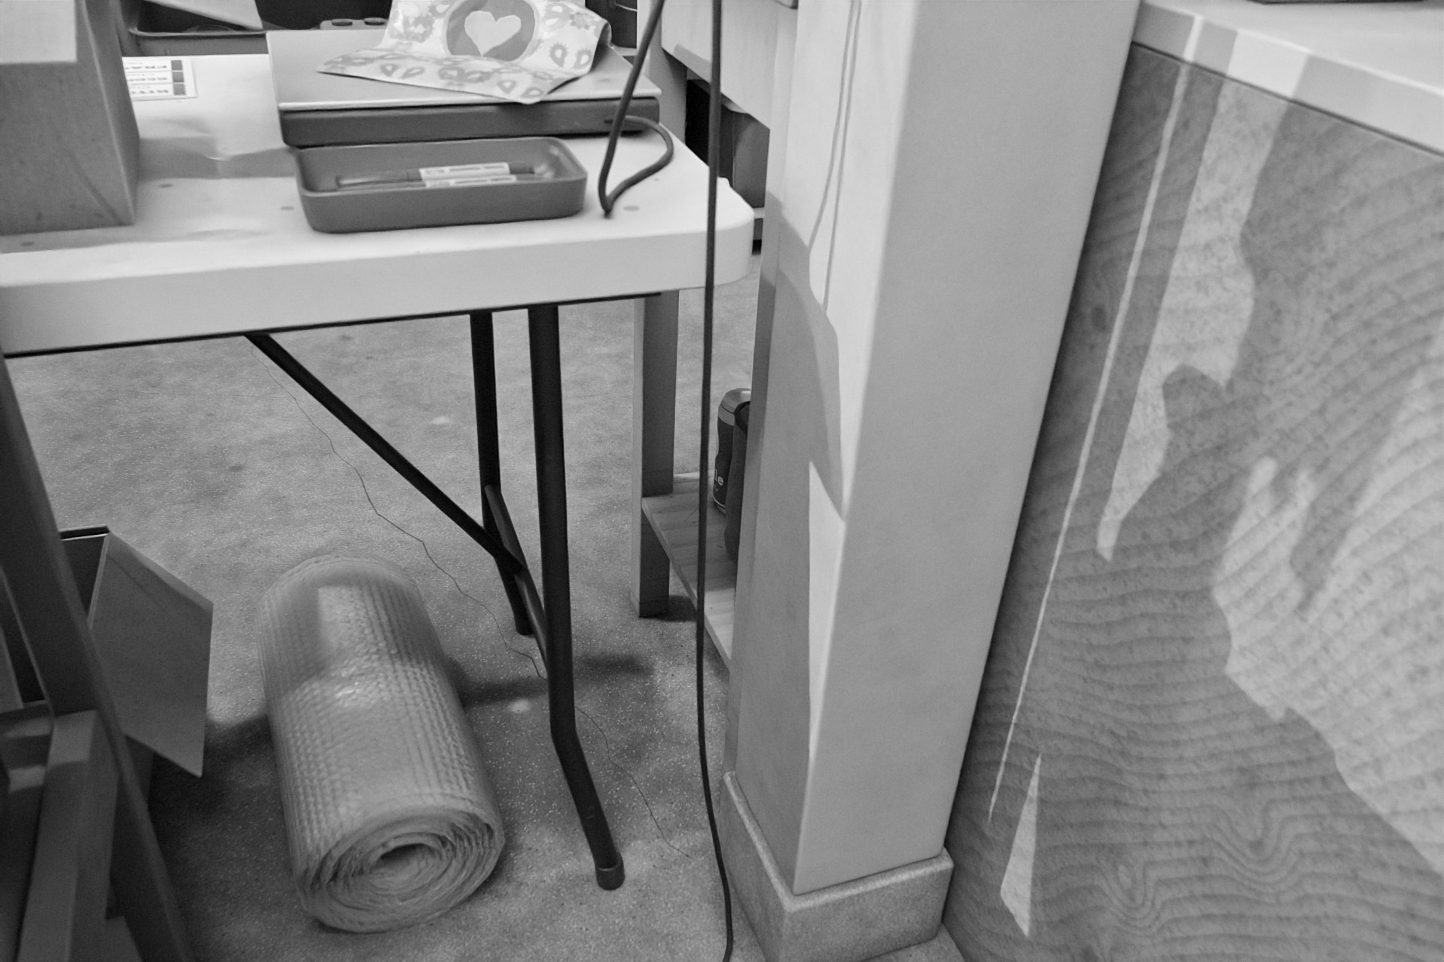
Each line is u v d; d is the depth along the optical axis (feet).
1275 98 2.128
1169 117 2.387
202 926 3.785
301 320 2.403
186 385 6.808
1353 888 2.222
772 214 3.087
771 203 3.083
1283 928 2.415
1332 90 2.009
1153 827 2.776
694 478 5.023
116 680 3.621
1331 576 2.164
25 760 2.343
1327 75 2.014
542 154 2.813
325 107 2.849
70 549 4.114
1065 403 2.863
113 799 2.433
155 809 4.177
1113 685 2.844
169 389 6.757
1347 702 2.171
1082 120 2.400
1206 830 2.598
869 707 3.170
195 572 5.337
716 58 2.300
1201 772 2.585
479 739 4.550
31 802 2.255
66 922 1.993
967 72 2.250
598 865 3.944
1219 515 2.417
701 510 2.915
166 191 2.629
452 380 7.035
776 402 3.060
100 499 5.786
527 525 5.793
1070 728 3.047
